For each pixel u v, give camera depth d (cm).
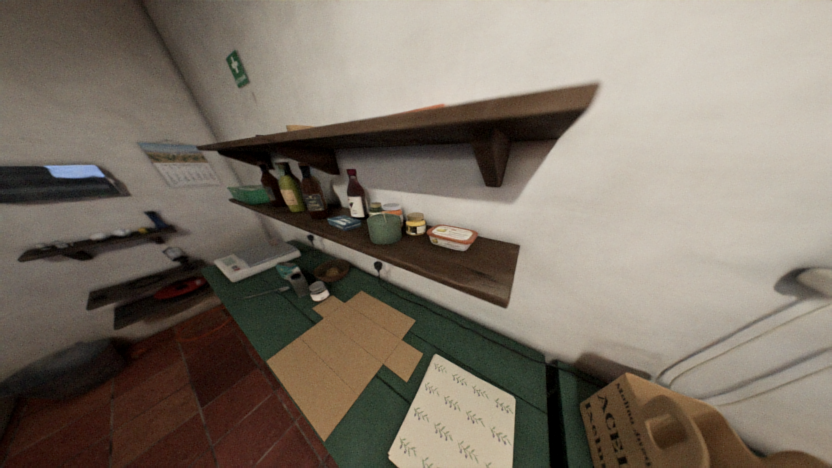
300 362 54.4
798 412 32.8
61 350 105.4
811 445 33.9
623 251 35.6
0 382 93.9
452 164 46.1
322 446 81.7
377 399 46.3
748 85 21.8
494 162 27.9
